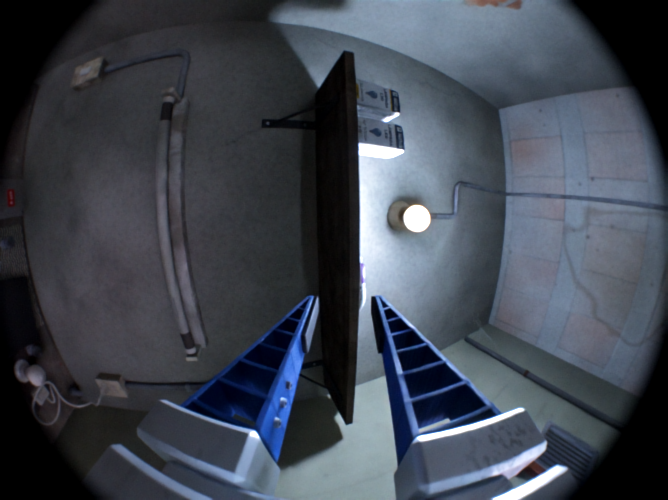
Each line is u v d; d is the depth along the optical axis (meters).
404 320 0.074
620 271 0.310
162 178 0.324
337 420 0.544
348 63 0.301
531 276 0.757
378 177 0.582
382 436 0.468
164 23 0.248
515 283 0.848
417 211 0.460
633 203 0.231
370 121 0.355
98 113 0.264
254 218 0.486
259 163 0.466
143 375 0.420
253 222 0.487
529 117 0.622
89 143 0.274
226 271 0.482
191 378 0.482
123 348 0.390
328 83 0.382
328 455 0.413
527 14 0.168
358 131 0.334
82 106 0.228
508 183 0.840
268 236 0.506
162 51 0.281
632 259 0.255
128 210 0.363
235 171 0.450
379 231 0.612
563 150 0.509
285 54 0.421
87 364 0.329
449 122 0.650
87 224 0.314
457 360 0.765
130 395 0.401
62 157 0.235
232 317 0.505
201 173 0.421
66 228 0.281
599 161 0.353
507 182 0.844
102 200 0.326
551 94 0.451
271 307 0.538
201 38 0.325
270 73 0.423
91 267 0.333
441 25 0.350
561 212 0.582
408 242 0.659
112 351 0.374
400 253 0.654
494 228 0.854
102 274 0.350
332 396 0.557
